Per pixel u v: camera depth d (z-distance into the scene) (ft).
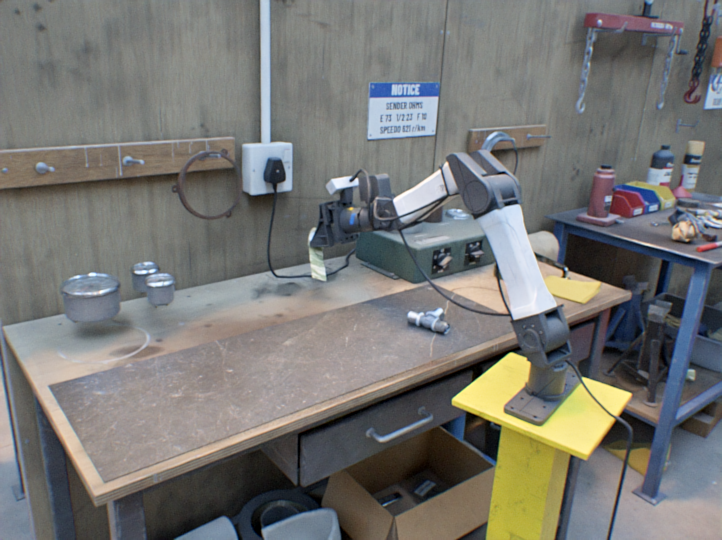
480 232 5.481
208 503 5.601
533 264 3.548
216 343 3.947
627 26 7.010
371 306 4.607
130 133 4.243
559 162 7.404
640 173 8.660
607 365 7.954
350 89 5.253
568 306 4.773
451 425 6.341
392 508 5.783
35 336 3.951
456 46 5.854
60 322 4.156
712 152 9.867
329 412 3.331
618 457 7.733
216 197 4.778
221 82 4.537
